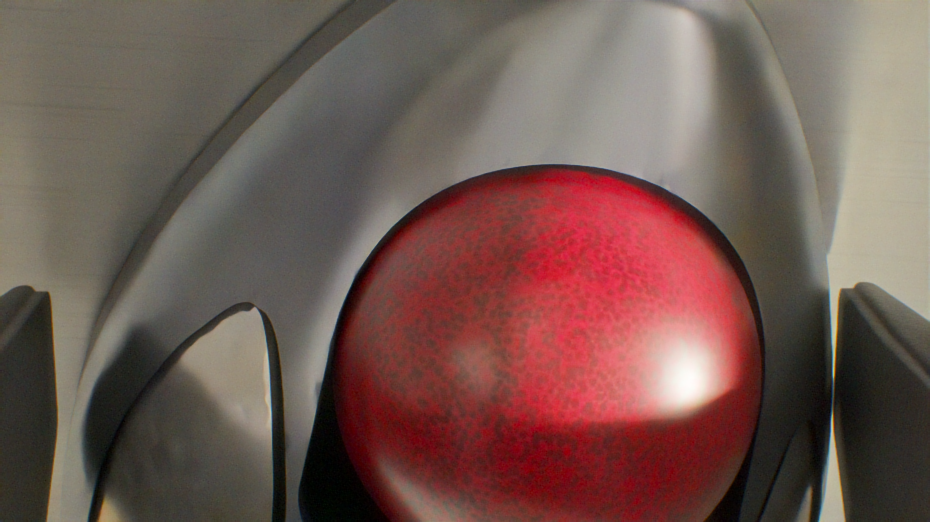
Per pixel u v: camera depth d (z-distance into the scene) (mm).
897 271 155
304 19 140
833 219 152
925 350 129
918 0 141
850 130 147
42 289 152
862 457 139
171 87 142
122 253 150
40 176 146
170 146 145
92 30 139
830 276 155
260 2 139
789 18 142
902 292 156
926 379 124
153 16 139
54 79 141
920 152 149
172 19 139
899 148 149
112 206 148
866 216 152
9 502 133
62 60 140
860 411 139
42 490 143
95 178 146
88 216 148
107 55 140
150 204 148
